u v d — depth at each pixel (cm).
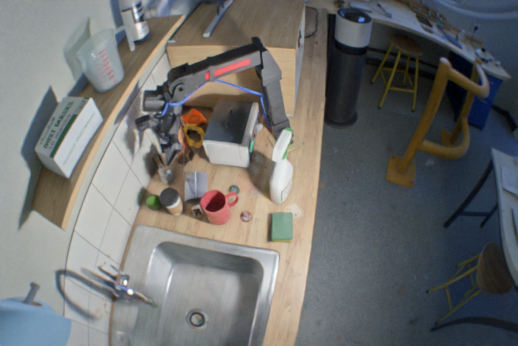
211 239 94.6
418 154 216.4
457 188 196.2
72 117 47.0
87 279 69.1
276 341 75.6
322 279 170.6
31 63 36.0
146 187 106.5
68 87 56.5
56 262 54.3
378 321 150.7
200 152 114.5
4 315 29.8
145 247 93.6
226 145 98.8
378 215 191.0
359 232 185.6
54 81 49.0
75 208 66.6
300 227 95.7
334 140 227.6
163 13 89.8
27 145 41.9
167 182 107.4
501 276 91.6
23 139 39.5
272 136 115.3
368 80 266.1
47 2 35.9
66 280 56.9
